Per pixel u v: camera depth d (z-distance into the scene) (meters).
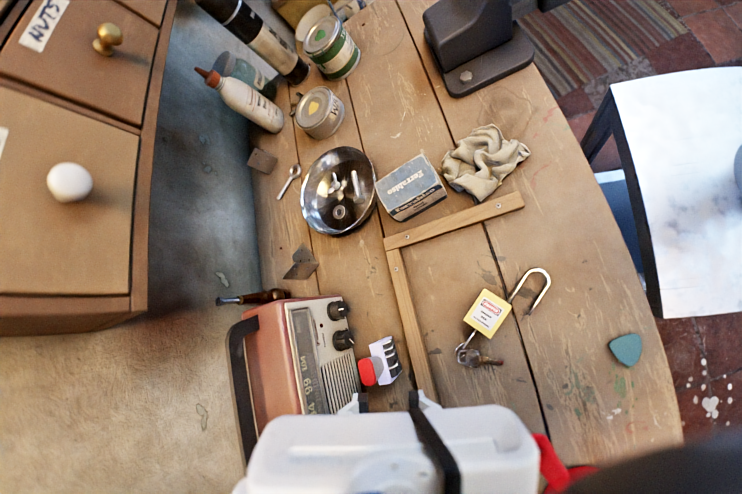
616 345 0.245
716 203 0.337
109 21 0.221
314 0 0.924
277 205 0.524
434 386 0.327
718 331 0.707
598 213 0.274
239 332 0.279
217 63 0.495
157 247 0.371
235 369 0.260
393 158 0.410
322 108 0.448
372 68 0.458
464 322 0.328
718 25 0.736
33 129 0.152
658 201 0.381
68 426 0.215
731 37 0.707
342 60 0.450
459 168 0.354
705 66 0.787
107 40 0.200
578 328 0.269
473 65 0.353
